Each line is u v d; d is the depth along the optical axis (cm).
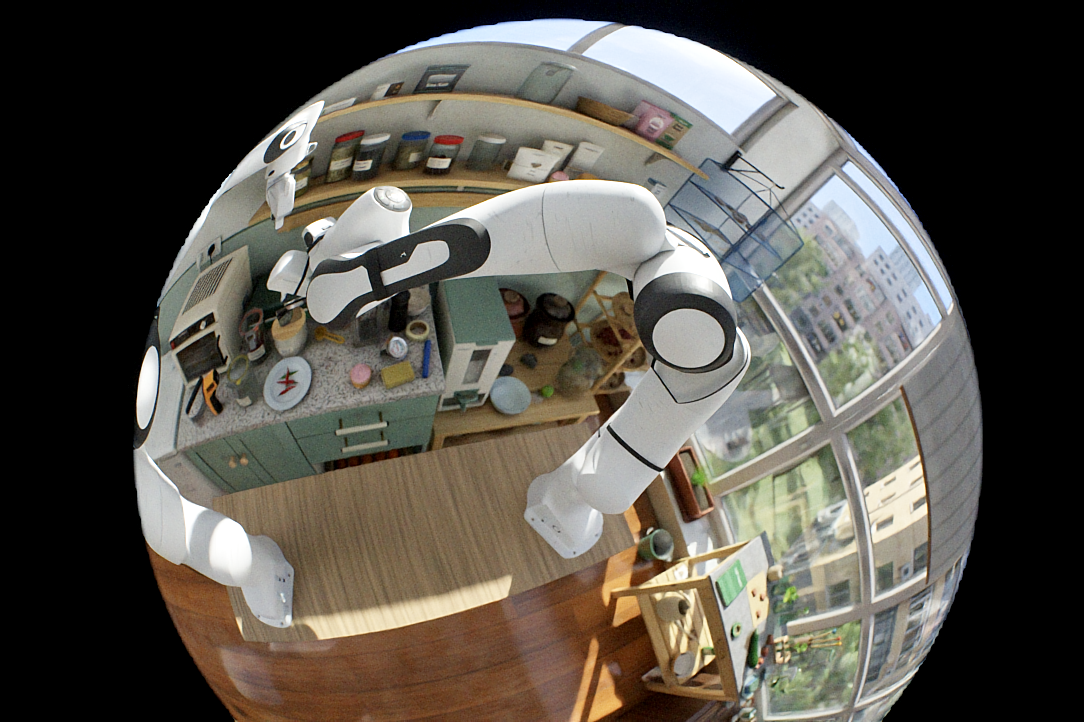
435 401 96.8
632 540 93.1
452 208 90.0
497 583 73.9
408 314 90.8
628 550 192.3
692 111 60.3
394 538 68.2
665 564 196.4
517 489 85.6
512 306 127.9
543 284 147.3
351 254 29.3
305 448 87.4
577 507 74.5
